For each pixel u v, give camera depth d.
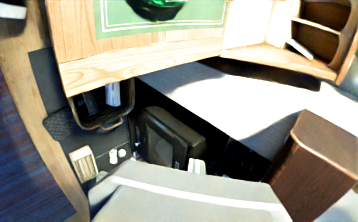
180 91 0.778
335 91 0.597
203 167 0.146
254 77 0.583
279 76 0.629
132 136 1.267
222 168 1.024
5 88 0.641
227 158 1.052
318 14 0.575
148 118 1.037
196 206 0.077
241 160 1.169
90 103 0.773
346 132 0.351
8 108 0.685
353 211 0.390
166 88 0.841
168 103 1.141
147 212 0.068
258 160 1.066
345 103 0.516
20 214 0.931
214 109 0.675
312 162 0.299
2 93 0.638
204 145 0.927
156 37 0.284
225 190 0.089
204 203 0.080
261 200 0.082
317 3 0.559
